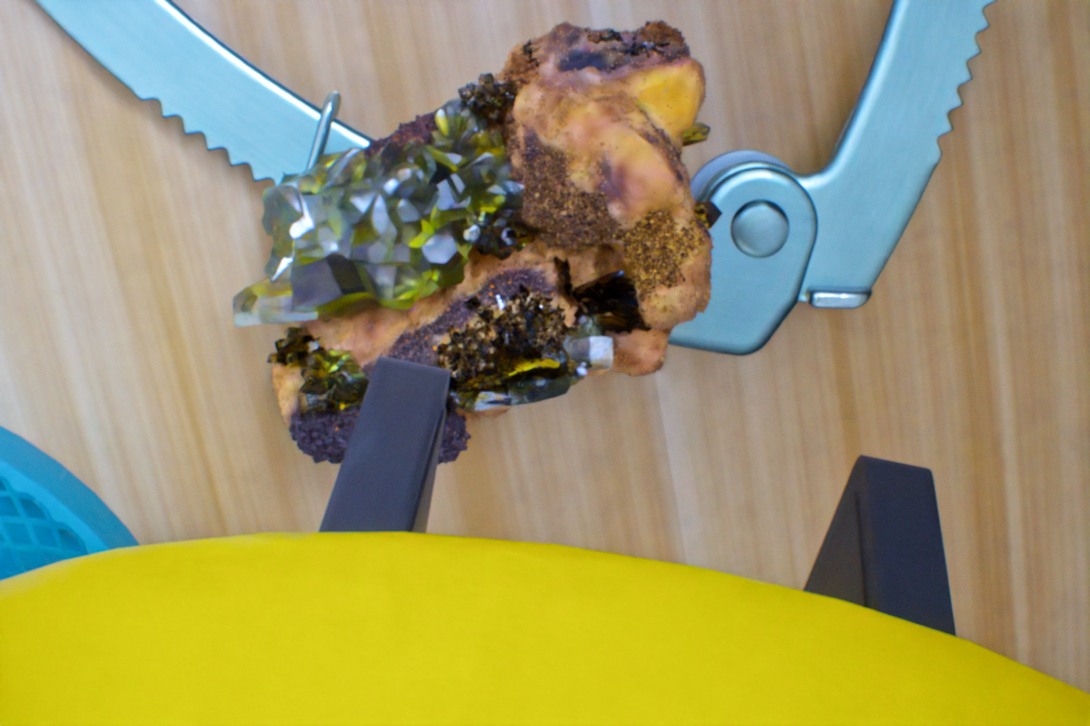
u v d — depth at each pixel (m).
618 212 0.133
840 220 0.151
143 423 0.157
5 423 0.155
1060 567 0.179
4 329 0.152
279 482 0.161
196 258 0.153
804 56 0.156
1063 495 0.176
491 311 0.137
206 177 0.151
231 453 0.160
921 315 0.166
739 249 0.149
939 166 0.161
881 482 0.078
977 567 0.177
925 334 0.167
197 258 0.153
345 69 0.150
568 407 0.164
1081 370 0.171
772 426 0.168
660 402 0.165
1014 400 0.171
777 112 0.157
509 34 0.151
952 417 0.170
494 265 0.144
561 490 0.166
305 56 0.149
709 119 0.156
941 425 0.171
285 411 0.143
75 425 0.156
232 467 0.160
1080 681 0.184
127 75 0.142
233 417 0.159
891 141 0.149
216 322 0.155
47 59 0.145
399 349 0.141
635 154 0.131
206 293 0.154
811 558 0.173
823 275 0.152
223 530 0.162
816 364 0.166
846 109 0.158
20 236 0.150
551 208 0.136
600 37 0.140
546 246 0.142
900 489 0.078
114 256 0.152
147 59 0.142
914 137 0.149
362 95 0.151
